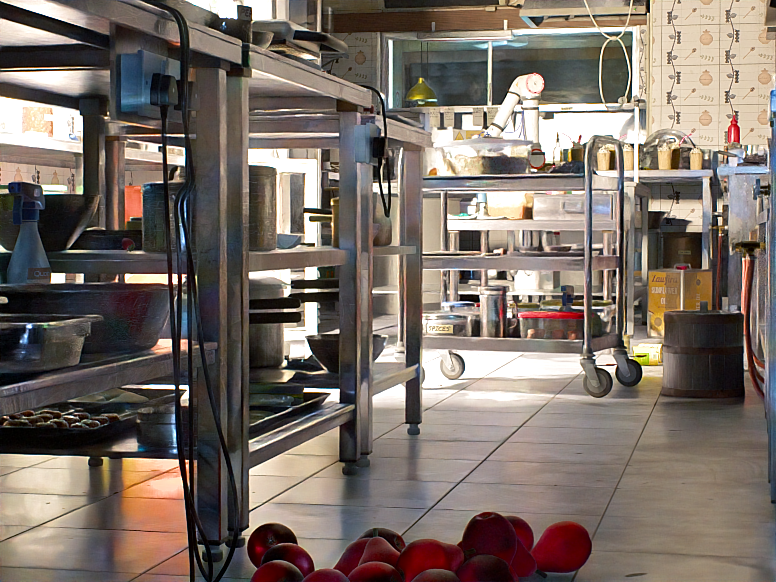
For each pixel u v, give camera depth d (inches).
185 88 88.73
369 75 468.24
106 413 125.68
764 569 99.39
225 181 101.15
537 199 276.97
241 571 98.62
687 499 125.29
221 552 101.46
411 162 163.42
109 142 145.69
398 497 126.09
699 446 155.92
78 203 113.15
